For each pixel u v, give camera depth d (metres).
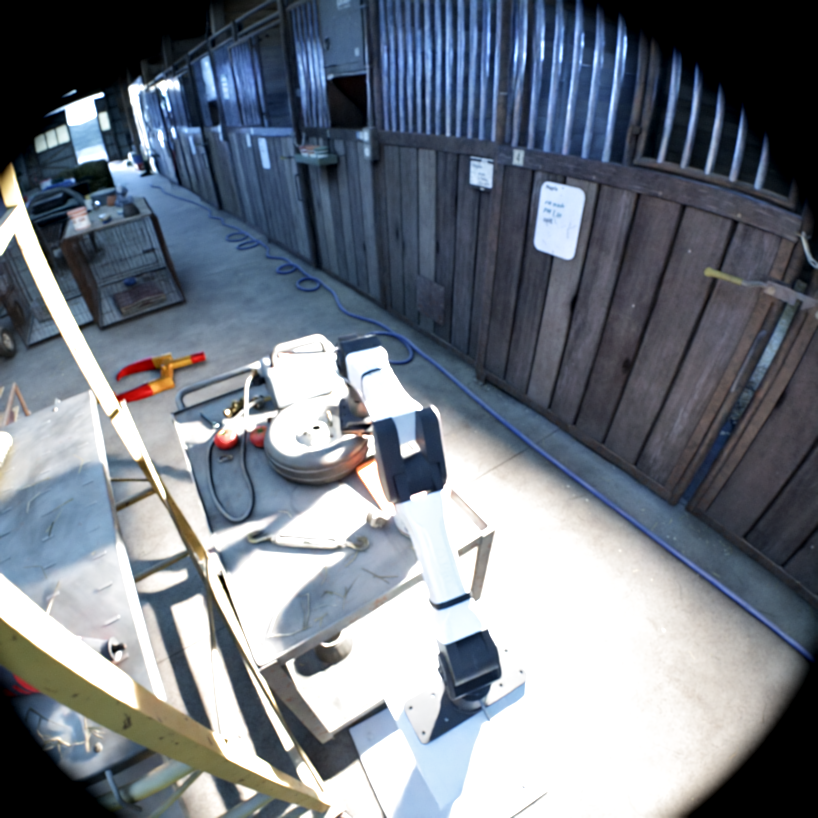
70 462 0.721
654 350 1.526
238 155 4.722
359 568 0.786
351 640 1.200
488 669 0.541
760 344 1.187
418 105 2.068
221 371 2.705
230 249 4.697
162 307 3.491
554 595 1.487
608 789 1.022
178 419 1.149
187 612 1.480
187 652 1.368
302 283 3.771
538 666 1.304
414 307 2.913
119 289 3.961
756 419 1.336
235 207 5.672
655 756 1.069
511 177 1.733
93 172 8.807
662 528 1.672
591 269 1.611
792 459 1.271
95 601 0.516
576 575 1.541
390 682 0.641
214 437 1.028
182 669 1.324
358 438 0.943
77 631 0.483
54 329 3.377
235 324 3.210
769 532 1.432
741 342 1.237
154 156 9.726
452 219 2.239
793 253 0.999
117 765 0.373
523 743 0.565
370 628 1.253
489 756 0.555
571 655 1.323
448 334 2.708
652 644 1.324
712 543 1.598
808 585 1.335
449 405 2.342
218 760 0.417
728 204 1.097
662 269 1.374
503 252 1.960
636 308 1.518
